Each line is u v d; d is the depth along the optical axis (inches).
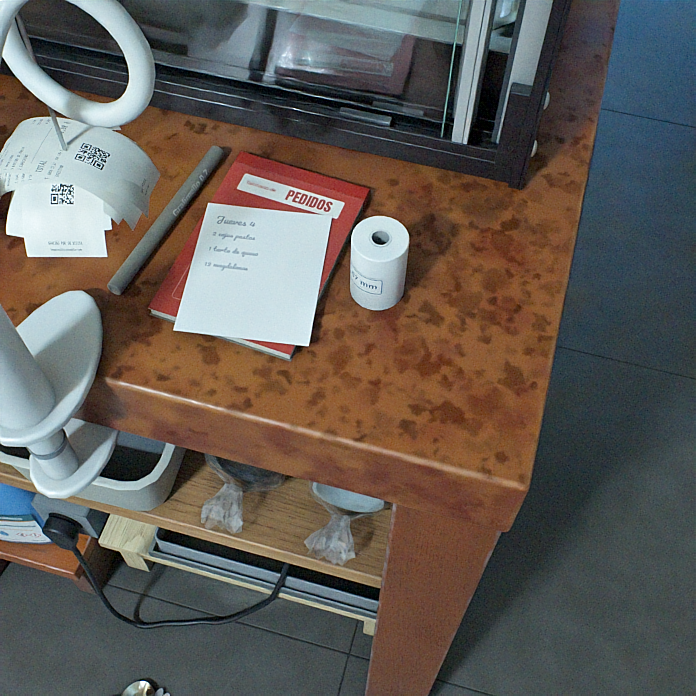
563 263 25.91
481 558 27.39
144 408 24.49
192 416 24.07
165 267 25.66
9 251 25.88
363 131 27.23
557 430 59.16
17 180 25.57
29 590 53.31
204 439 25.15
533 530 55.61
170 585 53.58
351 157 27.91
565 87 29.61
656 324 63.53
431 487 23.69
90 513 39.68
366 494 25.27
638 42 78.63
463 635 52.28
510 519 24.05
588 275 65.65
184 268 25.23
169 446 33.81
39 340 23.71
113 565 54.16
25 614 52.59
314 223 26.06
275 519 36.31
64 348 23.59
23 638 51.88
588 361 61.90
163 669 51.10
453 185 27.37
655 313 64.01
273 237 25.80
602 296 64.71
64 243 25.60
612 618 52.89
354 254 23.49
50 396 22.48
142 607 52.88
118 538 50.40
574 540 55.31
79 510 39.39
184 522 36.20
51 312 24.17
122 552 51.94
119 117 19.20
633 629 52.58
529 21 22.89
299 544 35.79
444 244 26.21
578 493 56.90
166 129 28.42
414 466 22.90
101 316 24.78
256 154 27.92
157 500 35.86
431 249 26.11
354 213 26.33
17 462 33.40
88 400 25.09
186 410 23.85
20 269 25.56
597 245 67.08
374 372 23.97
